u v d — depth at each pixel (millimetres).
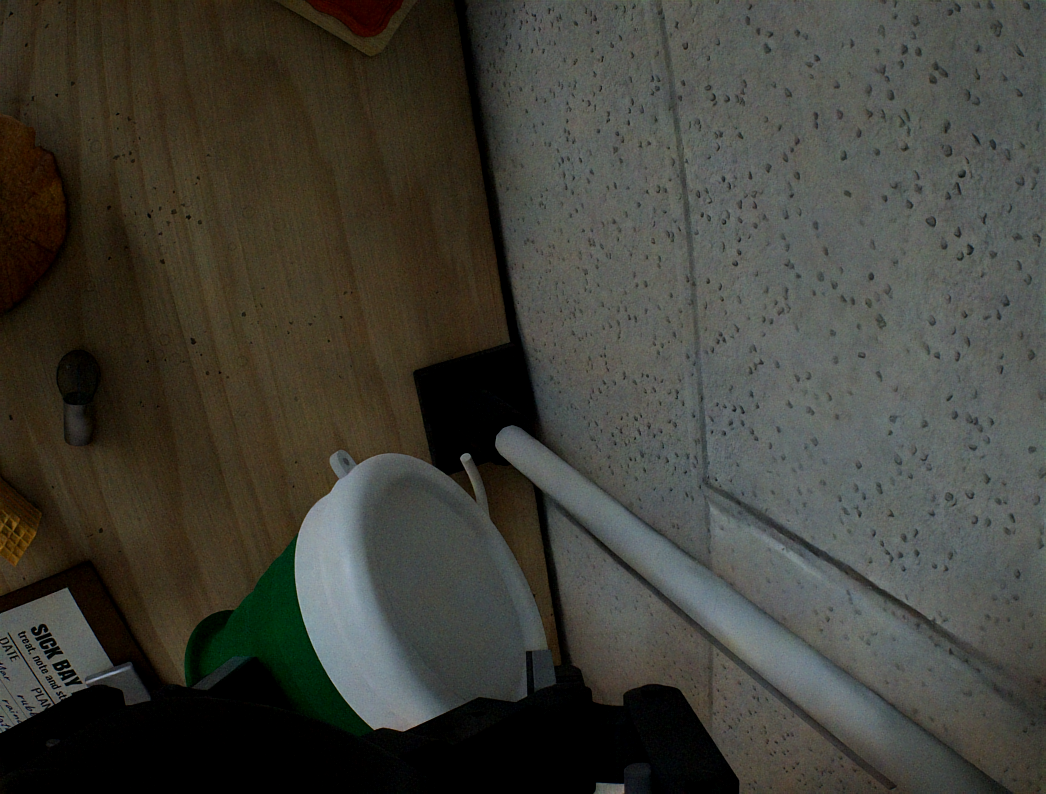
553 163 335
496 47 349
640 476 349
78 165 306
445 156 380
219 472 378
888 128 169
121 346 340
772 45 195
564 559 469
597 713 160
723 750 346
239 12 316
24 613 344
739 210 235
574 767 154
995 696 177
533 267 388
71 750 64
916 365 186
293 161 350
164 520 372
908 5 146
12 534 315
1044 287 140
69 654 362
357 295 383
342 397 395
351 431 403
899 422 197
